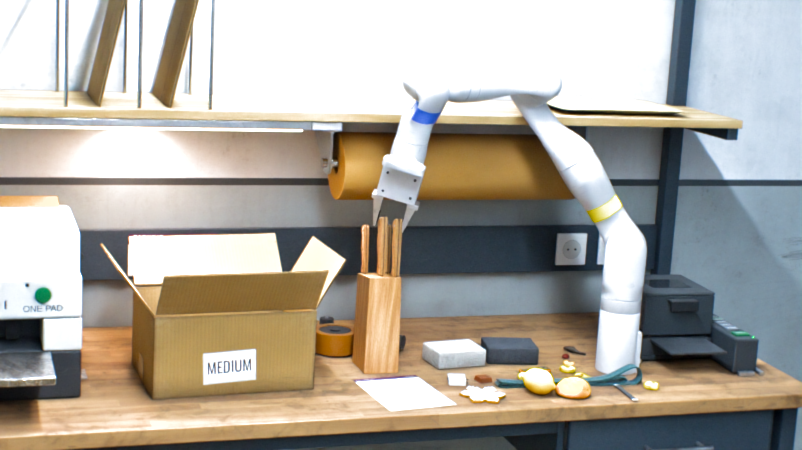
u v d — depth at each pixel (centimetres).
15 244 271.0
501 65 345.1
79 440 256.1
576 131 338.6
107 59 285.9
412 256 344.1
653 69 358.4
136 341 292.4
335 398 283.7
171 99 291.2
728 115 368.0
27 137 312.9
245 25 323.2
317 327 316.8
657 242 364.4
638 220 365.7
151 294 297.2
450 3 337.8
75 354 273.0
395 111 308.7
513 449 367.6
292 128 297.7
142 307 284.9
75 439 255.8
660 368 318.1
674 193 361.4
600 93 355.1
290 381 286.2
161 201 325.2
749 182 374.0
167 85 297.1
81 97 301.1
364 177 312.6
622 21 353.0
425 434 283.0
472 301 355.4
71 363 273.1
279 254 333.2
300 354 285.8
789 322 387.0
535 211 355.9
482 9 340.6
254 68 325.9
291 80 329.2
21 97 294.9
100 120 284.7
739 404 300.1
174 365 276.5
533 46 346.8
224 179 328.9
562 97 337.9
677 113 338.8
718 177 370.8
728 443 304.3
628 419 295.0
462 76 290.0
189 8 292.7
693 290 324.9
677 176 360.7
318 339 312.3
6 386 253.0
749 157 372.5
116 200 321.9
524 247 353.2
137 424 262.0
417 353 318.9
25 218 283.0
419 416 276.8
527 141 327.5
